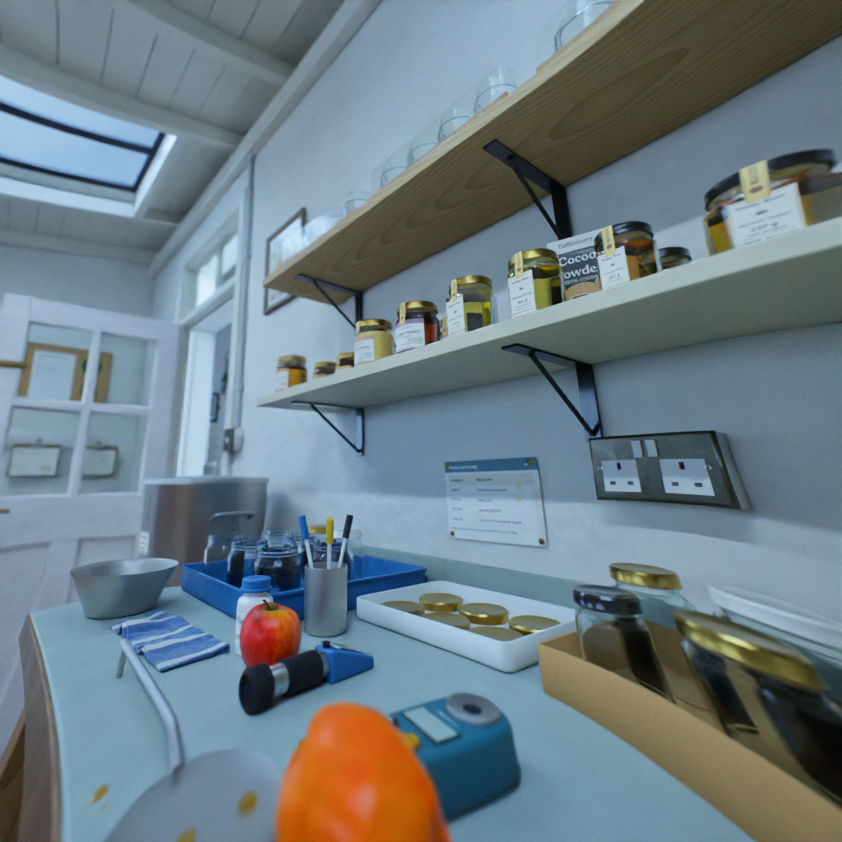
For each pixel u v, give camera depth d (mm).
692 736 395
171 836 323
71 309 2270
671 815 373
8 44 1677
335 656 487
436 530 914
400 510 1001
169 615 697
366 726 259
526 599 699
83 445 2171
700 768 395
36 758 459
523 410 802
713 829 377
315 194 1553
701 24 550
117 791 367
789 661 395
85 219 2760
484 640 530
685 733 398
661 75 596
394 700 448
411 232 943
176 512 1147
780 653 397
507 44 969
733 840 376
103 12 1565
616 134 681
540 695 469
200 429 2552
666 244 663
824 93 597
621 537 649
